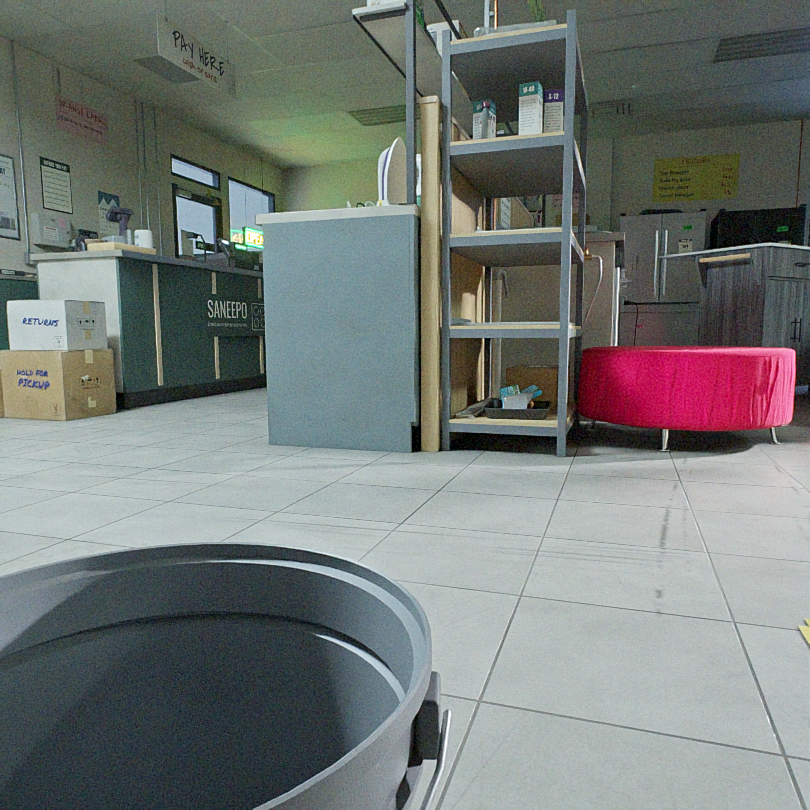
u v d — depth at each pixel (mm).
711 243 7567
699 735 714
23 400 3366
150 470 2100
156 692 449
